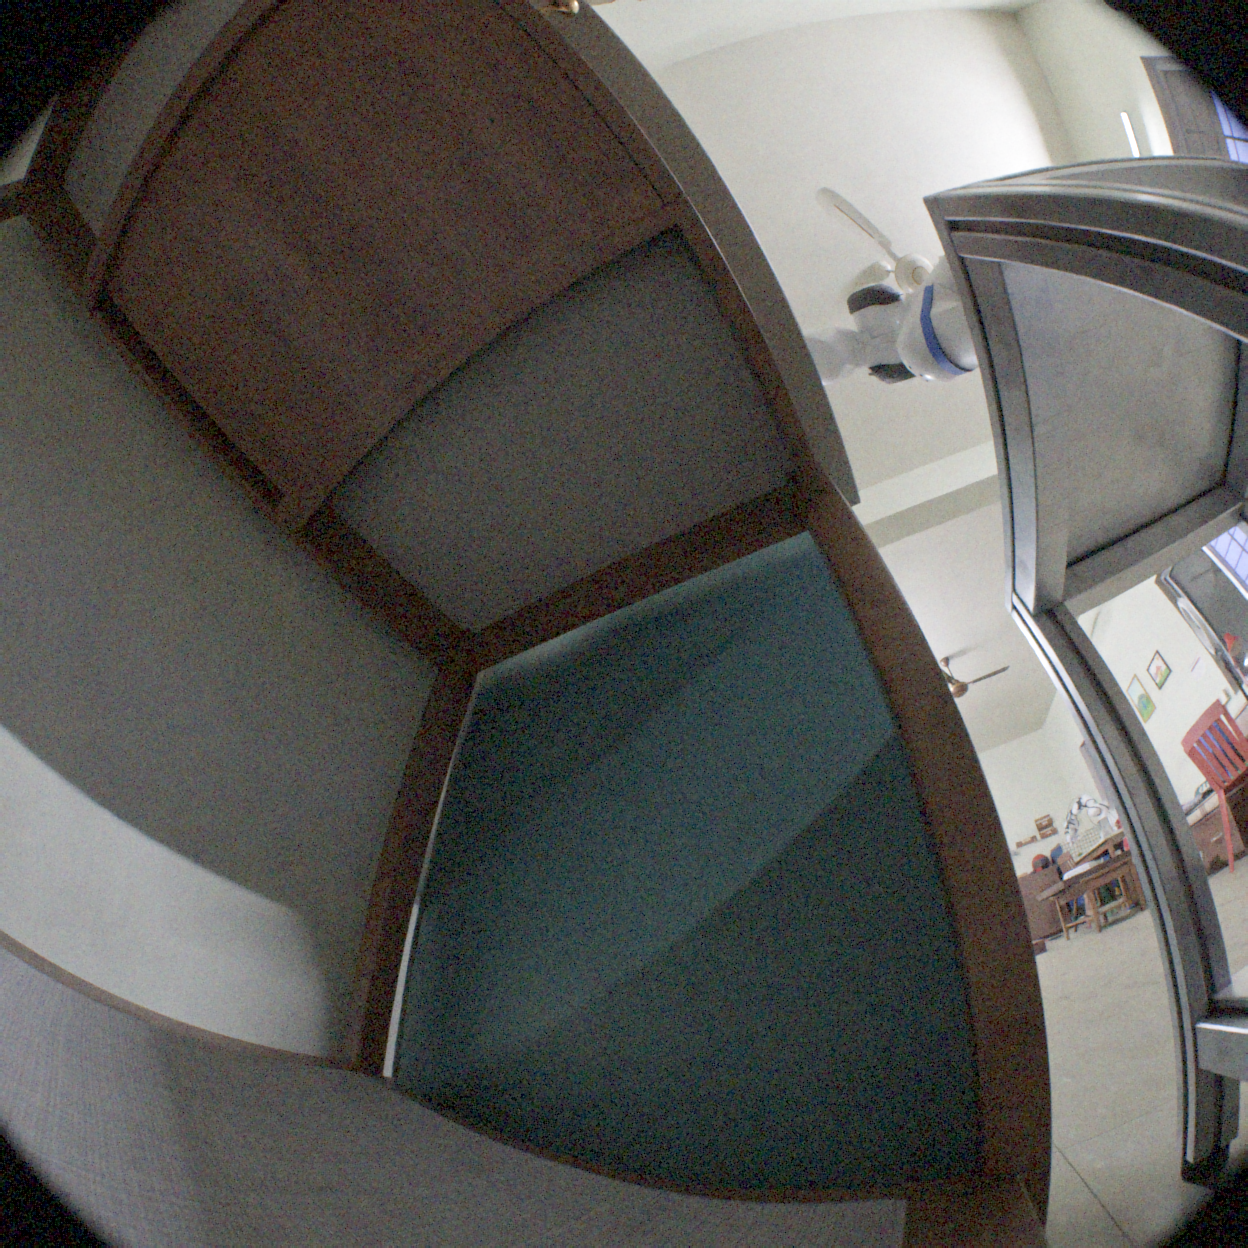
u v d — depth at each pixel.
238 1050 0.170
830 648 0.424
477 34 0.104
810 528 0.398
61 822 0.162
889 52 0.640
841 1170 0.142
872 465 2.534
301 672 0.473
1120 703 0.222
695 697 0.482
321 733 0.474
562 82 0.148
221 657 0.378
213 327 0.247
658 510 0.509
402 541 0.542
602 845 0.424
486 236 0.241
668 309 0.343
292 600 0.487
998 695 4.326
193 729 0.326
